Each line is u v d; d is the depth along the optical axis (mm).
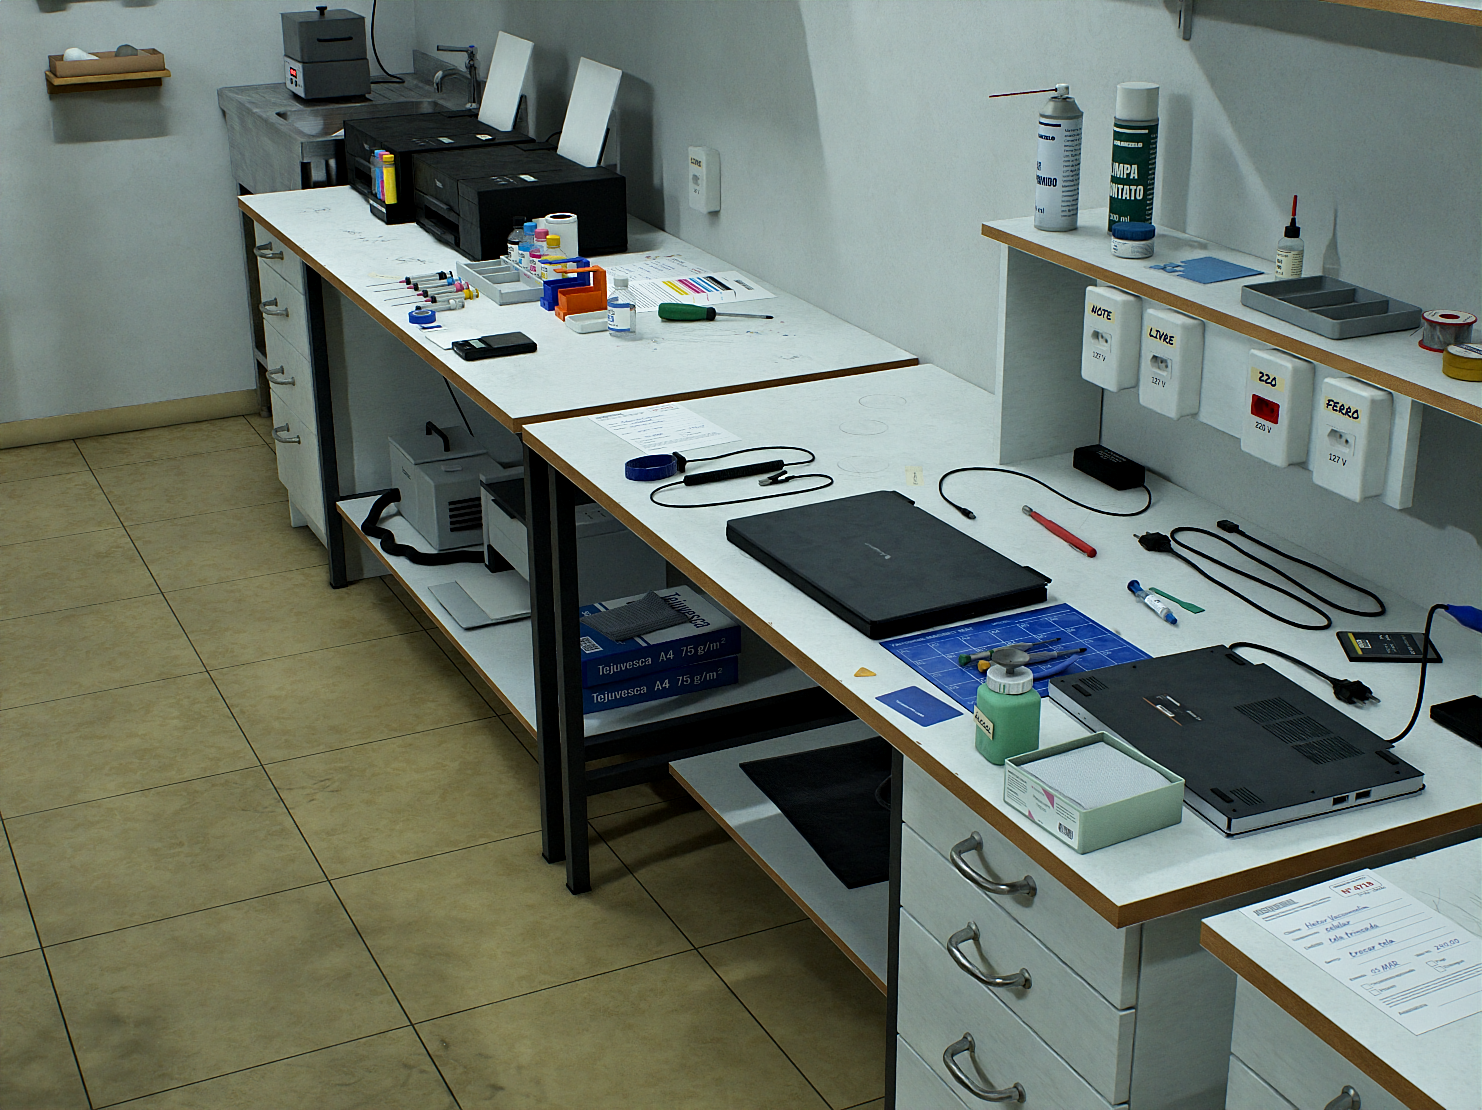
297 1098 2831
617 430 3030
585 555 3770
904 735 2114
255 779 3694
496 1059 2910
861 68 3383
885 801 3176
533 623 3268
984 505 2728
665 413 3103
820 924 2878
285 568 4623
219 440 5462
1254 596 2436
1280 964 1714
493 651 3714
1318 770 1981
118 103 5254
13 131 5168
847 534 2564
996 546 2591
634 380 3264
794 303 3691
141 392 5526
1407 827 1933
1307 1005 1665
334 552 4480
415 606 4417
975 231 3150
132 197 5347
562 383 3252
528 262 3827
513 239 3909
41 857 3444
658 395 3189
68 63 5036
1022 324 2814
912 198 3305
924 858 2177
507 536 3933
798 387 3222
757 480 2826
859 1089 2839
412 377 4456
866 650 2303
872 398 3166
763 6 3662
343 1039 2958
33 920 3262
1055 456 2908
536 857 3430
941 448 2944
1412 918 1777
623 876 3371
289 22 5146
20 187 5219
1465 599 2340
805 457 2913
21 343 5348
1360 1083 1662
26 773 3723
